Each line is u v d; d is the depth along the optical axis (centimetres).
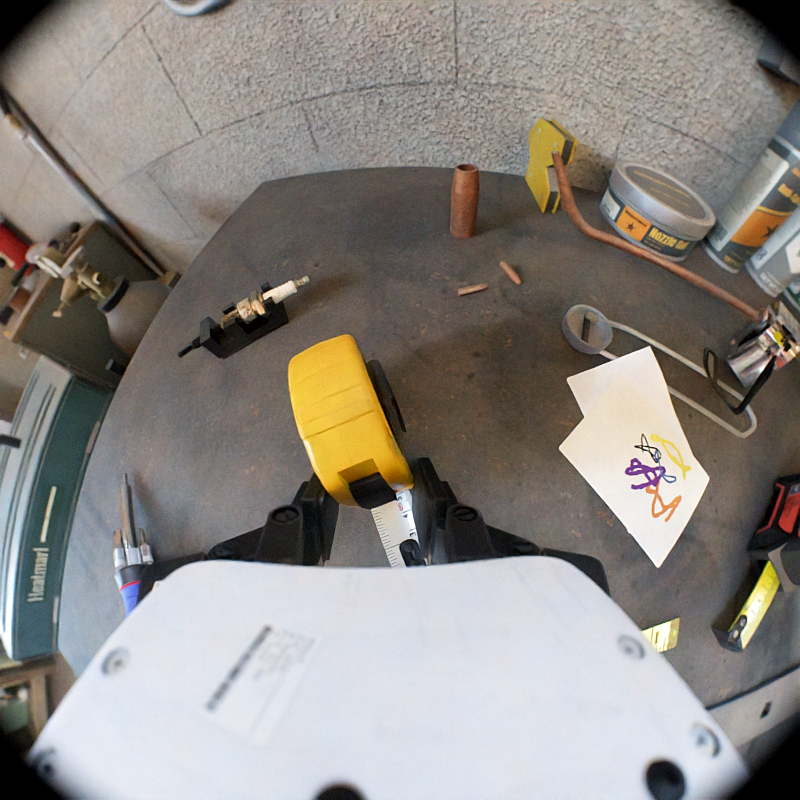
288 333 19.5
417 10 12.1
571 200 16.3
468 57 15.8
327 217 25.2
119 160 28.4
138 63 13.5
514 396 15.5
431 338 17.7
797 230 8.9
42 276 37.9
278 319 19.1
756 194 10.0
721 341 14.5
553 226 21.1
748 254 14.2
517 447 14.3
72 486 22.9
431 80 19.0
